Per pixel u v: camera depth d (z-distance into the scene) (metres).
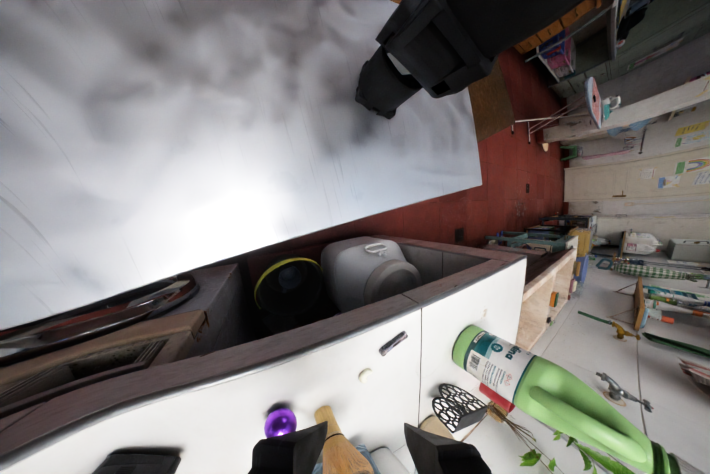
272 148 0.171
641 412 0.555
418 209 1.543
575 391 0.230
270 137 0.168
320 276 0.864
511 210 2.379
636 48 2.124
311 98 0.181
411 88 0.169
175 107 0.129
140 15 0.109
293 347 0.244
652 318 0.930
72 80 0.099
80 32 0.099
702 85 1.457
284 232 0.186
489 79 1.170
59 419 0.140
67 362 0.239
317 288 0.885
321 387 0.255
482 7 0.074
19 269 0.099
